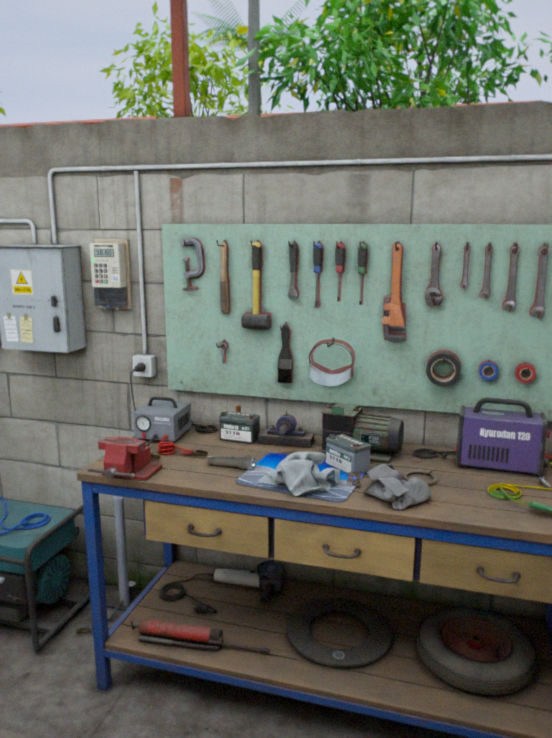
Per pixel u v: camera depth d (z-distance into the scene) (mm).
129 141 2372
